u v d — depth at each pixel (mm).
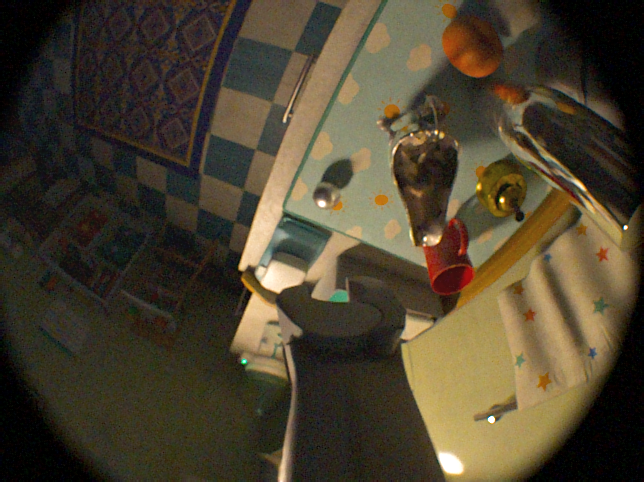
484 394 325
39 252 1126
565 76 148
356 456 51
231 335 1914
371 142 332
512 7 116
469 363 411
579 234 213
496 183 293
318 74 305
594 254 179
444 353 501
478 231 401
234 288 2233
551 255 262
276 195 457
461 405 361
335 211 422
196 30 873
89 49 847
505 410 221
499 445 218
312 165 371
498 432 239
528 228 364
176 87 1100
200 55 974
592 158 77
